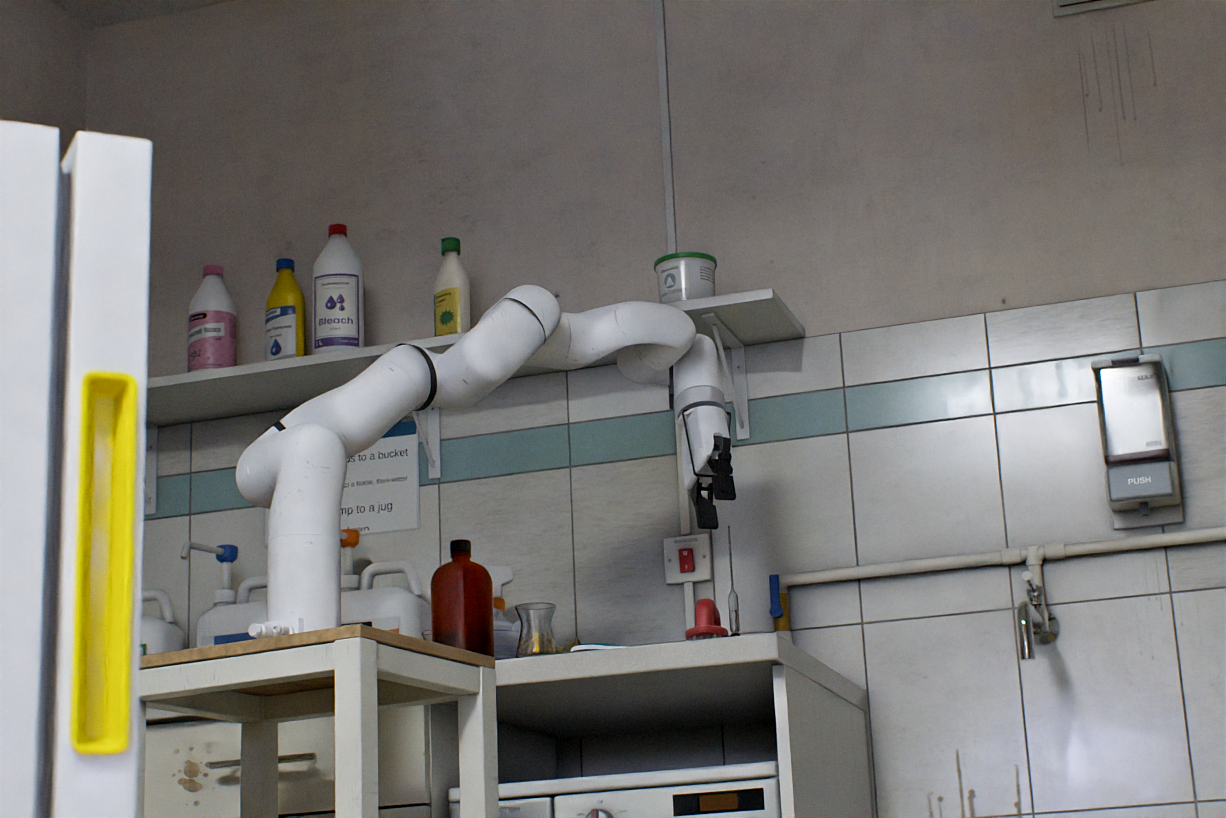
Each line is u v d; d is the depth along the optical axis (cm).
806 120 379.3
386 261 397.8
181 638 381.5
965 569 348.7
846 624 352.5
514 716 332.8
